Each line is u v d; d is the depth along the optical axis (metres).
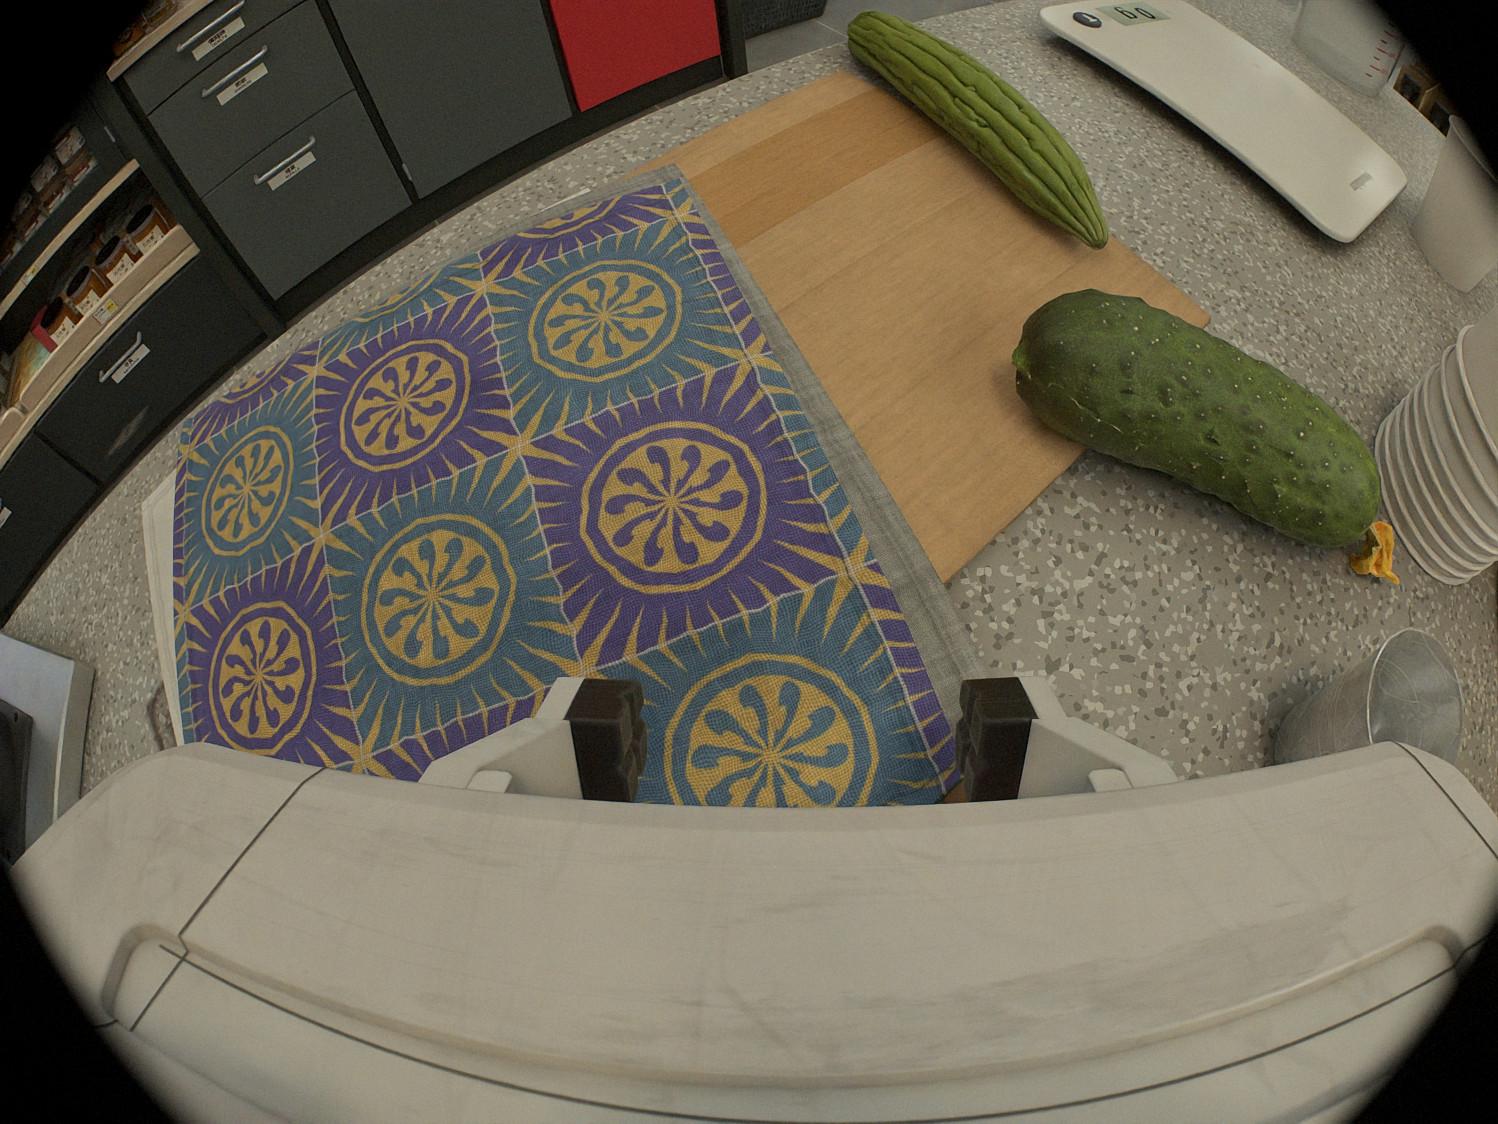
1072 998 0.052
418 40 1.111
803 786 0.193
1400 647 0.149
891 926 0.063
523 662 0.208
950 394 0.237
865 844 0.075
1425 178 0.304
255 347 1.466
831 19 1.823
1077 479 0.228
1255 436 0.184
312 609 0.222
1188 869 0.065
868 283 0.257
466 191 1.552
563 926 0.063
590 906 0.066
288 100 1.024
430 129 1.314
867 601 0.208
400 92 1.189
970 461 0.228
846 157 0.287
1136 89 0.318
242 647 0.219
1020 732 0.114
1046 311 0.203
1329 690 0.165
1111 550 0.218
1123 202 0.278
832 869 0.071
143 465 0.264
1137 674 0.203
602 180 0.298
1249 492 0.192
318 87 1.049
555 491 0.228
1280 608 0.206
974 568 0.219
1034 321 0.207
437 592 0.218
